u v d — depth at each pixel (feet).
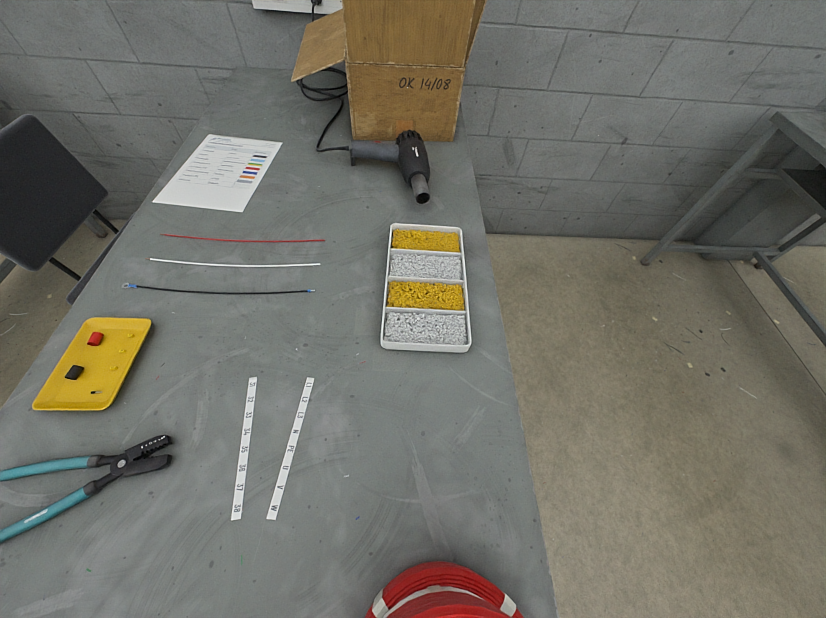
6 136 2.876
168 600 1.252
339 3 3.471
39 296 5.082
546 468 4.182
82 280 3.493
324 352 1.866
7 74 4.113
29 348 4.611
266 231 2.362
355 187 2.706
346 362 1.841
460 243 2.339
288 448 1.574
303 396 1.717
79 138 4.807
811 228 5.632
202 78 4.181
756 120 4.728
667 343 5.362
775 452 4.487
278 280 2.127
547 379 4.867
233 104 3.312
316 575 1.322
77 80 4.180
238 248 2.256
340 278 2.169
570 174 5.430
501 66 4.117
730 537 3.892
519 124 4.727
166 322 1.906
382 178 2.797
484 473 1.571
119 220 6.079
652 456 4.351
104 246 5.714
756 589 3.631
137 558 1.314
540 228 6.437
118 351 1.776
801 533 3.964
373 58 2.554
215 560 1.327
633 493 4.087
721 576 3.675
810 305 6.032
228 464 1.521
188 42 3.865
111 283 2.030
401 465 1.567
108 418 1.597
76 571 1.281
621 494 4.072
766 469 4.354
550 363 5.018
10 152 2.900
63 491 1.422
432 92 2.804
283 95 3.482
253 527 1.395
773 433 4.635
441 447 1.624
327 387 1.754
